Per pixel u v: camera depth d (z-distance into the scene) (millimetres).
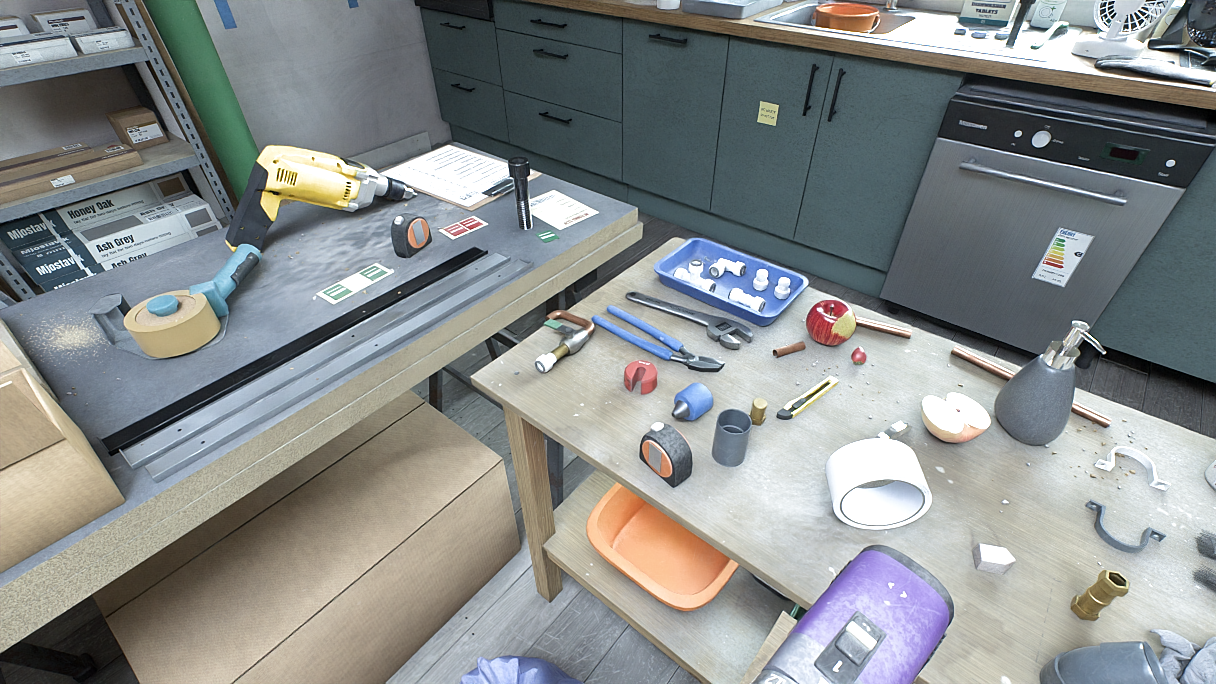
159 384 812
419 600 1219
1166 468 783
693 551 1199
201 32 2075
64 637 1330
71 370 836
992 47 1748
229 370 833
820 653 309
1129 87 1484
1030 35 1854
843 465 686
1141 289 1711
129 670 1273
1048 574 669
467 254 1071
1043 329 1826
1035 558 684
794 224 2326
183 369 836
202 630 972
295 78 2791
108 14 2186
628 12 2281
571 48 2598
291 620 983
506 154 3340
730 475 777
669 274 1091
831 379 906
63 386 811
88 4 2162
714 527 717
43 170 2026
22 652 1130
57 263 2117
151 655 943
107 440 733
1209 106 1413
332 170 1087
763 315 991
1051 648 607
